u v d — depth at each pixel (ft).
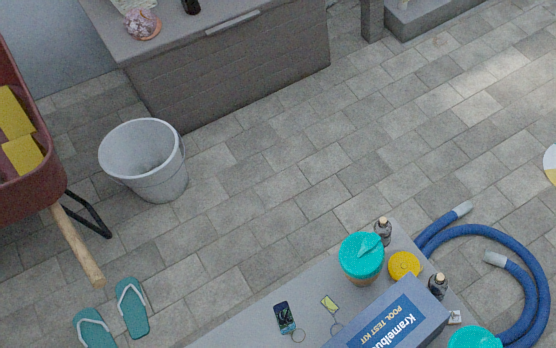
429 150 7.717
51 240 6.927
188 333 6.229
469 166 7.550
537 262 6.566
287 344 3.211
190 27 6.613
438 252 6.787
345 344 2.883
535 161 7.595
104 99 8.285
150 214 7.130
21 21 7.327
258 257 6.759
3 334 6.269
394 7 8.832
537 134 7.869
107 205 7.213
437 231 6.860
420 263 3.502
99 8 6.793
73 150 7.734
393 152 7.698
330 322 3.283
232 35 7.016
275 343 3.215
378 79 8.530
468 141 7.804
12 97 6.263
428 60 8.769
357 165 7.569
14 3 7.119
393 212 7.124
